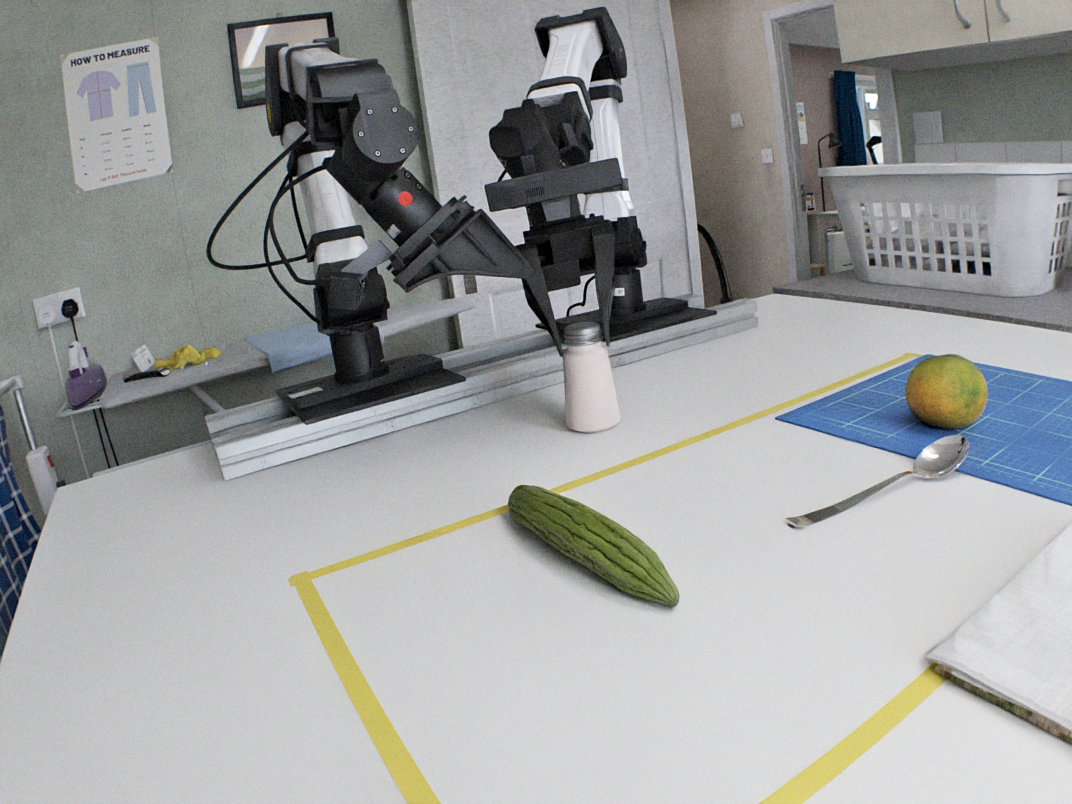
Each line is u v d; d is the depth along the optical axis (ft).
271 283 6.785
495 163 7.217
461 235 2.085
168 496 2.346
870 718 0.971
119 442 6.339
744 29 12.101
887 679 1.046
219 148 6.255
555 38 2.769
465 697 1.191
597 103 3.052
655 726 1.057
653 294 8.578
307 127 2.137
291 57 2.411
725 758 0.962
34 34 5.116
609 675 1.199
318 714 1.177
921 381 1.922
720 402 2.519
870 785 0.845
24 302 5.633
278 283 2.697
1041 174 3.334
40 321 5.607
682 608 1.361
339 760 1.058
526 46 7.112
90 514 2.260
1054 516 1.383
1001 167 3.382
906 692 1.004
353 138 1.813
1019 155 4.606
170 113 5.947
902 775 0.845
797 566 1.432
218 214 6.393
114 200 5.876
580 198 7.802
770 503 1.725
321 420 2.510
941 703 0.958
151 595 1.656
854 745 0.926
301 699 1.222
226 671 1.322
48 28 5.165
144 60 5.691
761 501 1.743
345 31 6.559
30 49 5.133
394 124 1.855
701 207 14.724
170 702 1.225
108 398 4.949
